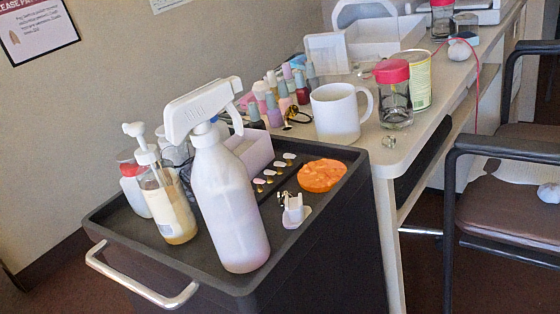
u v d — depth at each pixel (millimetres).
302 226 556
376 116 851
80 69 1856
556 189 941
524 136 1205
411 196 887
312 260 586
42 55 1718
